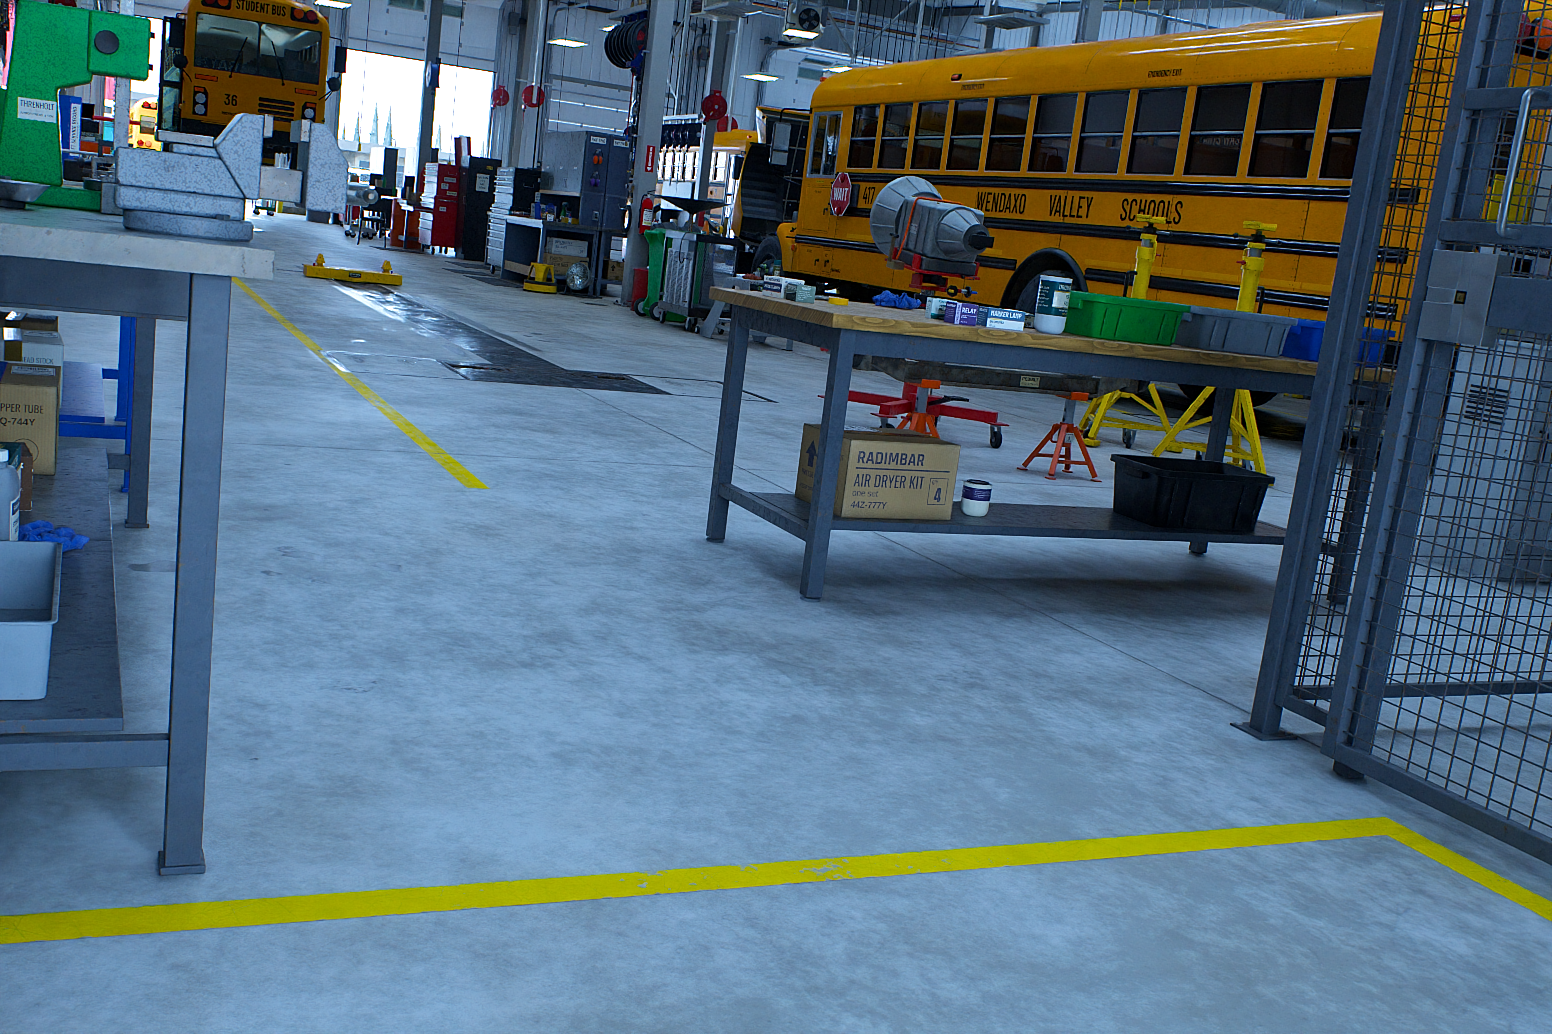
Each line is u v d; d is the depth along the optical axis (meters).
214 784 2.469
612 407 8.046
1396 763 3.400
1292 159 10.708
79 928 1.953
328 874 2.199
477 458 5.925
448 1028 1.830
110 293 2.909
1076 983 2.150
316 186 2.133
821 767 2.912
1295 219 10.129
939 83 14.445
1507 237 2.843
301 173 2.153
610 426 7.304
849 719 3.230
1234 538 5.097
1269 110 13.690
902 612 4.254
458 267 22.306
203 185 2.084
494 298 16.052
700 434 7.418
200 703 2.103
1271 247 10.300
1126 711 3.549
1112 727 3.408
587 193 18.770
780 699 3.310
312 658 3.187
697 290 15.837
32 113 2.546
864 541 5.220
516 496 5.248
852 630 3.985
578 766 2.757
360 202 2.212
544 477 5.689
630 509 5.270
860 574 4.683
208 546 2.060
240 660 3.114
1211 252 10.879
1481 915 2.579
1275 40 10.416
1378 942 2.417
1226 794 3.046
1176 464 5.362
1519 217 6.590
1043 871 2.539
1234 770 3.207
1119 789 2.997
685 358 11.607
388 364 8.754
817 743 3.049
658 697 3.217
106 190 2.516
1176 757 3.247
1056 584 4.900
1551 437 5.972
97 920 1.979
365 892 2.156
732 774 2.814
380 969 1.949
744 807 2.659
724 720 3.120
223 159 2.076
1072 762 3.128
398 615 3.592
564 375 9.346
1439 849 2.876
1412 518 3.150
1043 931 2.308
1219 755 3.298
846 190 15.978
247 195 2.098
